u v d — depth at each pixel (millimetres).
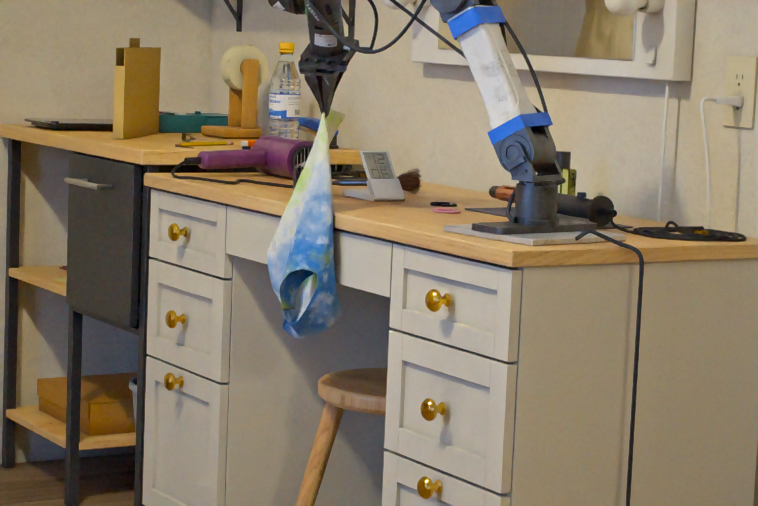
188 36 4673
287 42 4376
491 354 2755
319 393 3324
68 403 4169
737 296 2929
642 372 2850
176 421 3667
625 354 2829
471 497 2808
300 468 3596
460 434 2842
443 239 2833
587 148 3446
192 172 3870
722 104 3140
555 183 3123
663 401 2878
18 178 4437
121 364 4687
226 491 3521
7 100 4455
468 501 2815
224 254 3461
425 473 2912
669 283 2856
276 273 3185
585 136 3451
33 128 4299
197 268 3555
